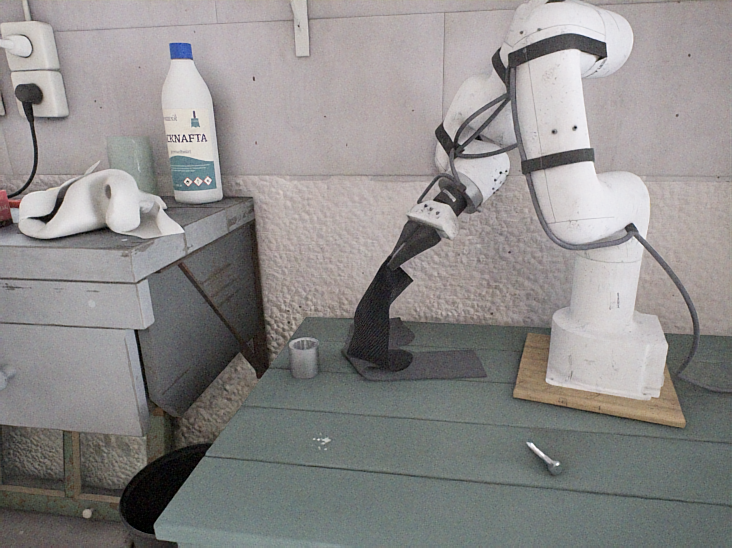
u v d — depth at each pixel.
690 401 0.654
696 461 0.543
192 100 0.846
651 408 0.623
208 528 0.467
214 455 0.569
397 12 0.840
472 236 0.939
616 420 0.617
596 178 0.551
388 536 0.455
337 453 0.567
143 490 0.994
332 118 0.910
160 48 0.921
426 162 0.907
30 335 0.680
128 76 0.946
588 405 0.633
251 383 1.118
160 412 0.747
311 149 0.933
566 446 0.572
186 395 0.772
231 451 0.574
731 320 0.911
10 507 1.210
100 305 0.638
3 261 0.638
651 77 0.810
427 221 0.769
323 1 0.853
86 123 0.988
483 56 0.840
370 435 0.597
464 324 0.903
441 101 0.872
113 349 0.666
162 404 0.722
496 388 0.693
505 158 0.781
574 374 0.674
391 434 0.599
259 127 0.936
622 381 0.647
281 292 1.038
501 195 0.908
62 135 1.004
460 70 0.852
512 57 0.564
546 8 0.543
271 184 0.968
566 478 0.522
